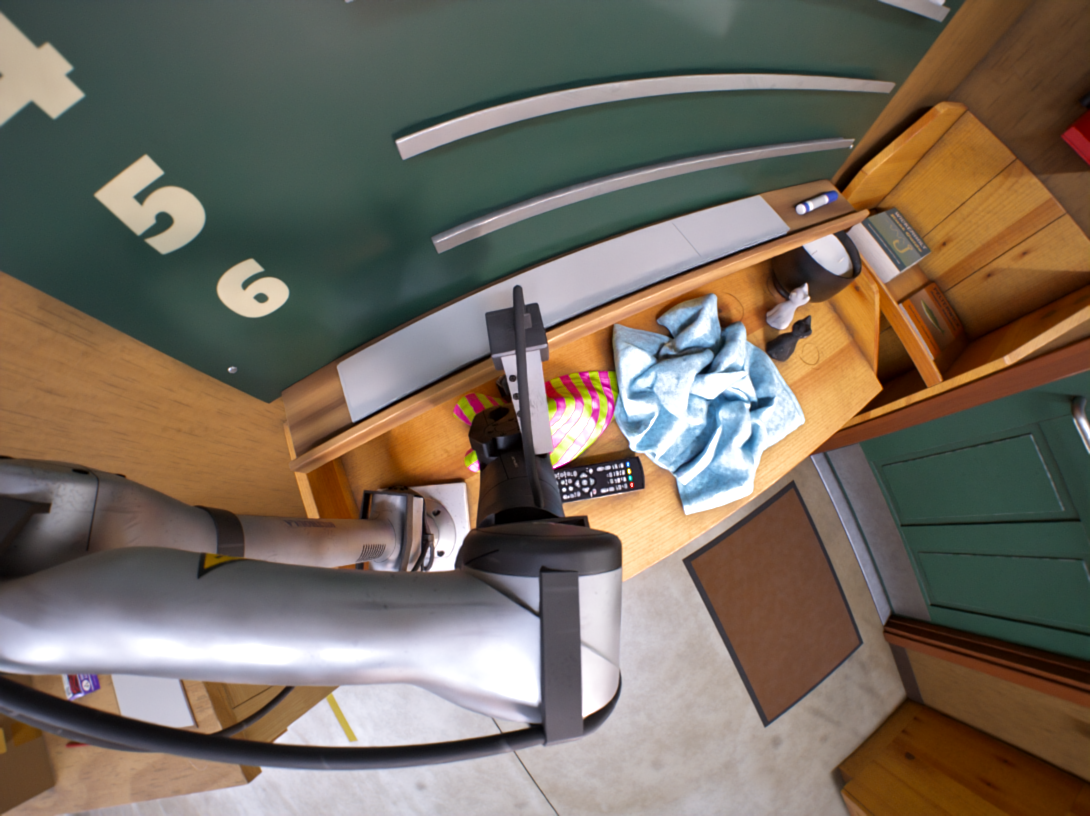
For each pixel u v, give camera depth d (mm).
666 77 205
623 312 378
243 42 94
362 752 63
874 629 1091
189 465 388
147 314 178
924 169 477
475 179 257
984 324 493
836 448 1157
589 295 380
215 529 151
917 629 928
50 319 133
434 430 565
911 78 297
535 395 276
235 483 513
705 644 1127
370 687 1070
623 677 1100
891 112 367
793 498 1272
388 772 957
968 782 515
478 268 364
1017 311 413
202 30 80
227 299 220
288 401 357
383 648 86
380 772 954
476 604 104
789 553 1209
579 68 194
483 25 144
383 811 894
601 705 103
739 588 1179
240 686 415
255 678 67
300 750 57
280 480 606
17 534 51
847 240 522
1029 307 387
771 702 1030
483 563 117
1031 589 513
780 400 570
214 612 65
